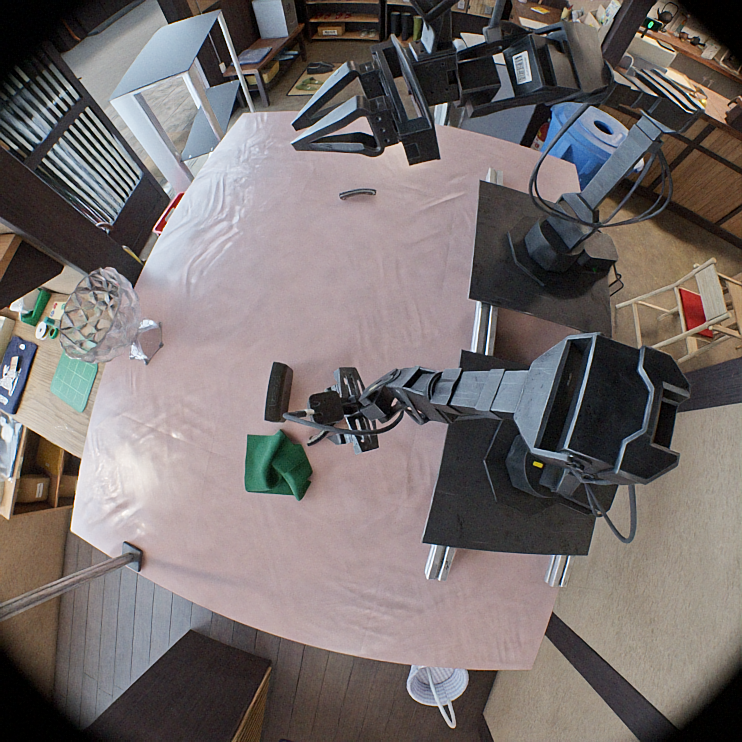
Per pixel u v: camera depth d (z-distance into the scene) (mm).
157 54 951
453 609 516
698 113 219
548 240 572
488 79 170
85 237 540
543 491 456
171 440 598
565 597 961
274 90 2242
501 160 795
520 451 496
